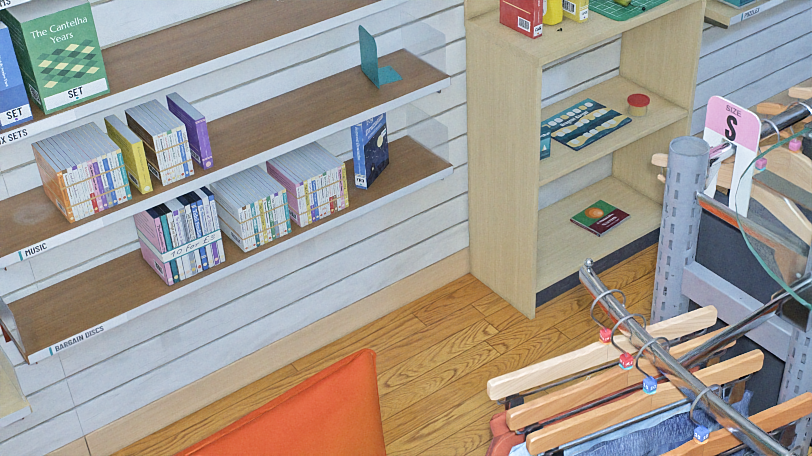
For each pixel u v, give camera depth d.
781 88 4.032
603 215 3.456
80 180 2.276
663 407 1.515
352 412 2.408
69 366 2.706
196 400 3.005
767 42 3.841
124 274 2.583
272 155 2.512
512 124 2.951
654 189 3.503
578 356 1.468
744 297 1.617
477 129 3.100
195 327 2.889
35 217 2.330
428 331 3.241
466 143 3.176
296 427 2.355
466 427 2.931
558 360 1.461
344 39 2.741
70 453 2.828
